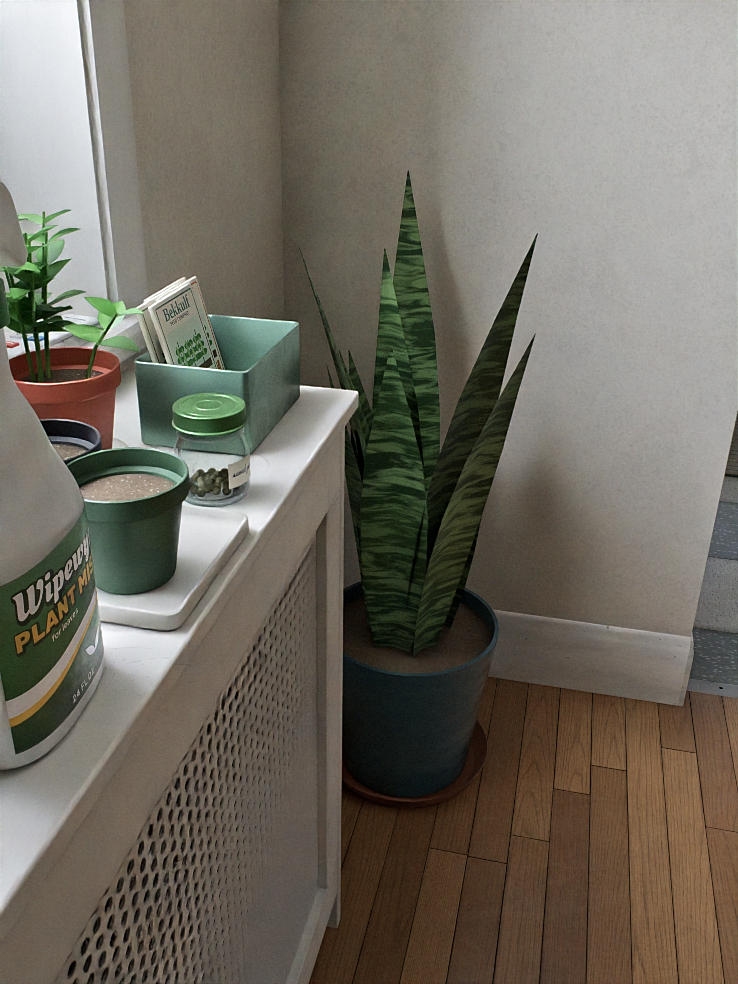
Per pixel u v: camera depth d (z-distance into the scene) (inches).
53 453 17.97
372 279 58.11
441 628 54.92
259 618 28.93
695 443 57.99
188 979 27.99
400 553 51.62
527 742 62.28
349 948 48.14
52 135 34.98
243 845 32.09
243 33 48.10
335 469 36.60
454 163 54.12
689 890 51.81
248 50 49.04
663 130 50.98
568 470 60.61
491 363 45.22
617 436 58.91
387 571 52.46
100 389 27.60
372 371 60.71
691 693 67.24
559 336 57.04
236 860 31.19
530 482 61.56
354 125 54.45
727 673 69.42
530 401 59.20
